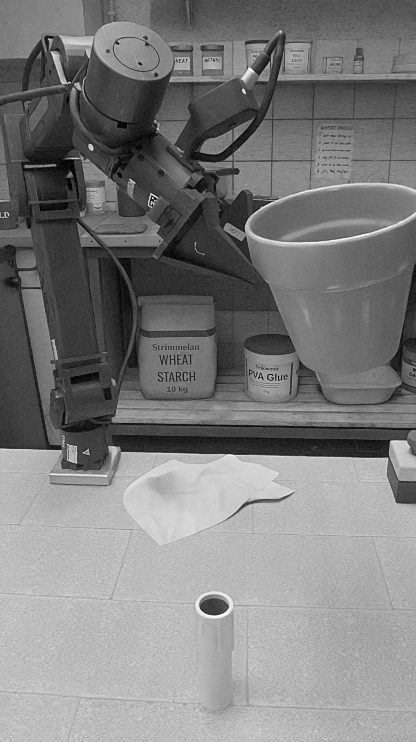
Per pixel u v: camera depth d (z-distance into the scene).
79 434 0.810
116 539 0.720
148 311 2.339
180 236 0.476
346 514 0.760
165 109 2.388
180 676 0.539
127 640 0.578
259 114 0.494
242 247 0.569
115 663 0.553
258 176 2.459
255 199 2.276
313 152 2.412
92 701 0.516
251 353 2.345
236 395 2.454
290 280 0.463
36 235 0.762
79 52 0.518
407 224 0.440
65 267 0.768
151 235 1.989
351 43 2.261
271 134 2.397
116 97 0.460
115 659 0.557
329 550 0.696
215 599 0.496
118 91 0.455
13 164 0.734
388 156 2.400
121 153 0.497
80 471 0.830
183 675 0.540
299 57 2.157
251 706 0.510
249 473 0.844
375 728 0.489
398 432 2.212
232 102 0.471
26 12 2.023
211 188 0.513
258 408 2.341
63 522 0.751
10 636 0.583
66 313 0.769
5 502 0.792
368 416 2.266
